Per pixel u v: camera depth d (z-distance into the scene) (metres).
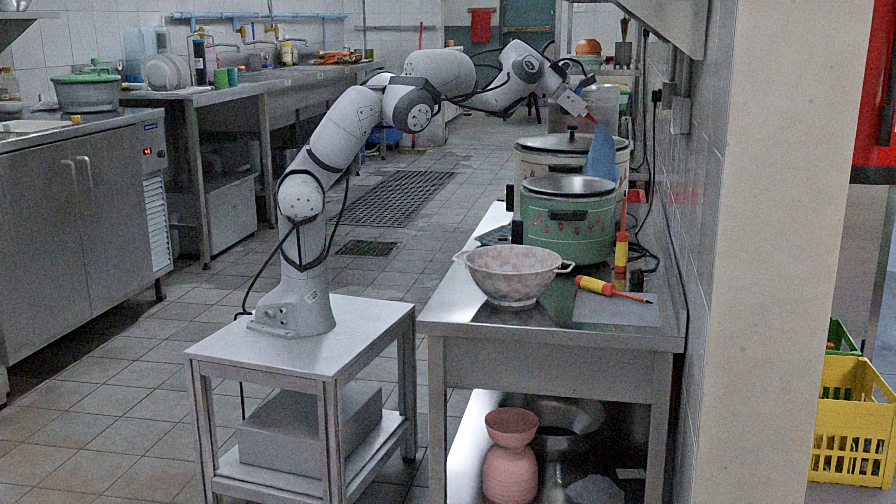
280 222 1.838
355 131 1.824
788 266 1.221
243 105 4.606
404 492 2.104
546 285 1.730
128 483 2.152
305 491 1.851
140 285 3.241
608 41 7.112
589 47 4.370
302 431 1.917
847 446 2.086
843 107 1.142
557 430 2.126
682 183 1.842
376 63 6.533
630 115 7.142
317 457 1.879
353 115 1.813
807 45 1.129
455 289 1.851
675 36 1.506
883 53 1.325
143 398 2.636
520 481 1.801
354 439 2.020
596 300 1.770
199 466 1.919
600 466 1.962
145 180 3.317
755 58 1.147
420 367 2.855
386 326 1.979
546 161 2.292
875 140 1.365
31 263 2.617
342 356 1.805
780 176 1.186
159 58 3.762
